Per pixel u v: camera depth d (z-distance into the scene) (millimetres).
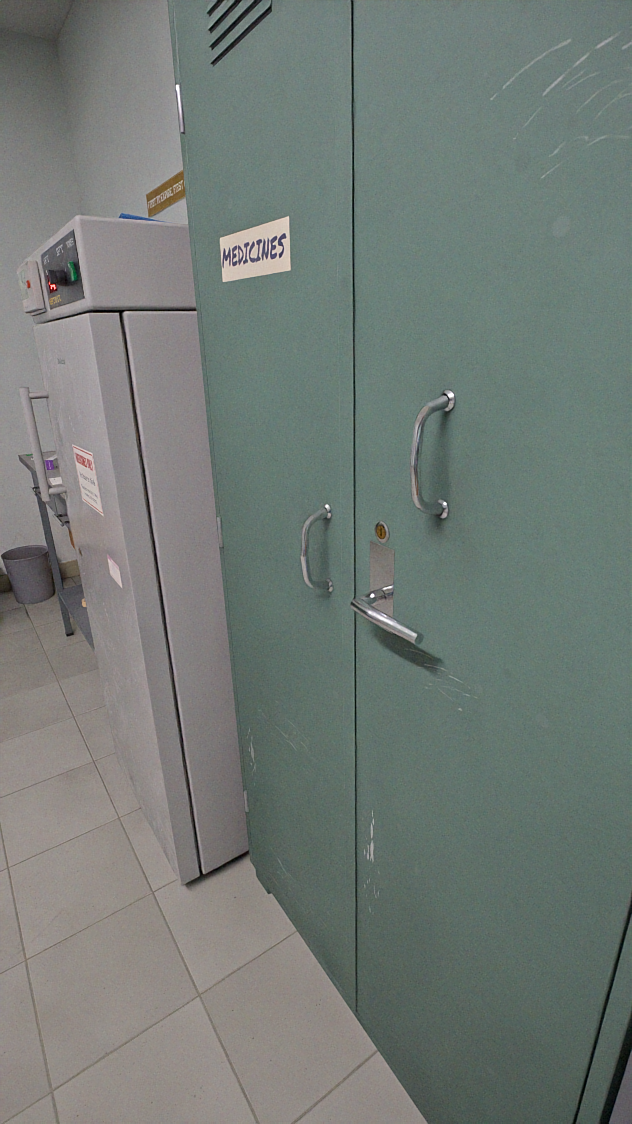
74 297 978
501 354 488
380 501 671
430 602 638
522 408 483
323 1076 1062
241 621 1119
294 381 766
